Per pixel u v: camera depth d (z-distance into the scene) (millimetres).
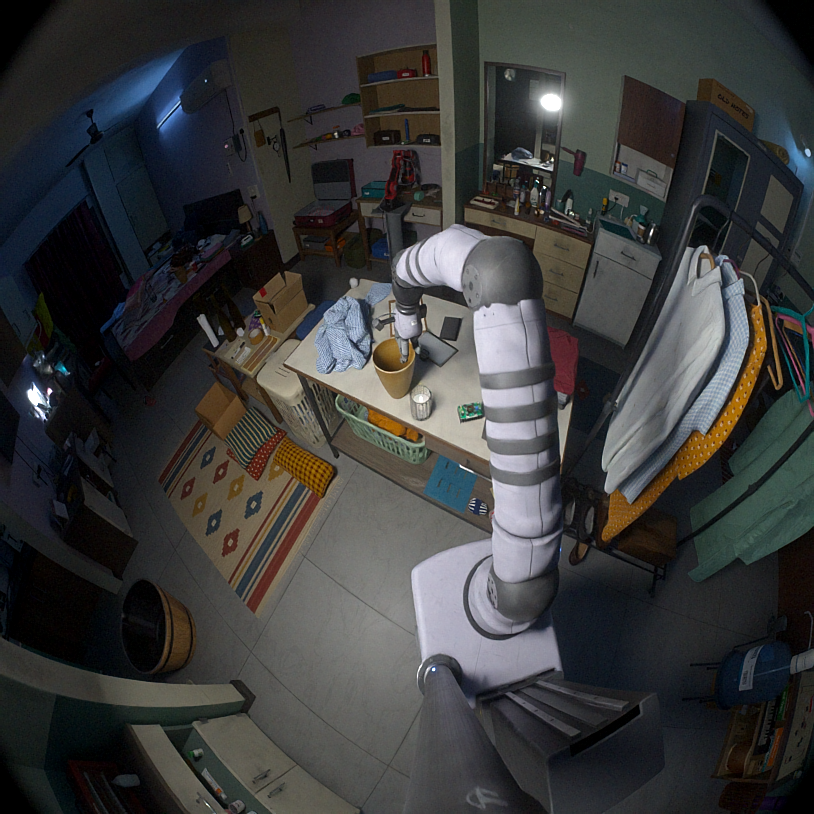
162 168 2860
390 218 2160
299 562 1485
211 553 1506
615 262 1721
